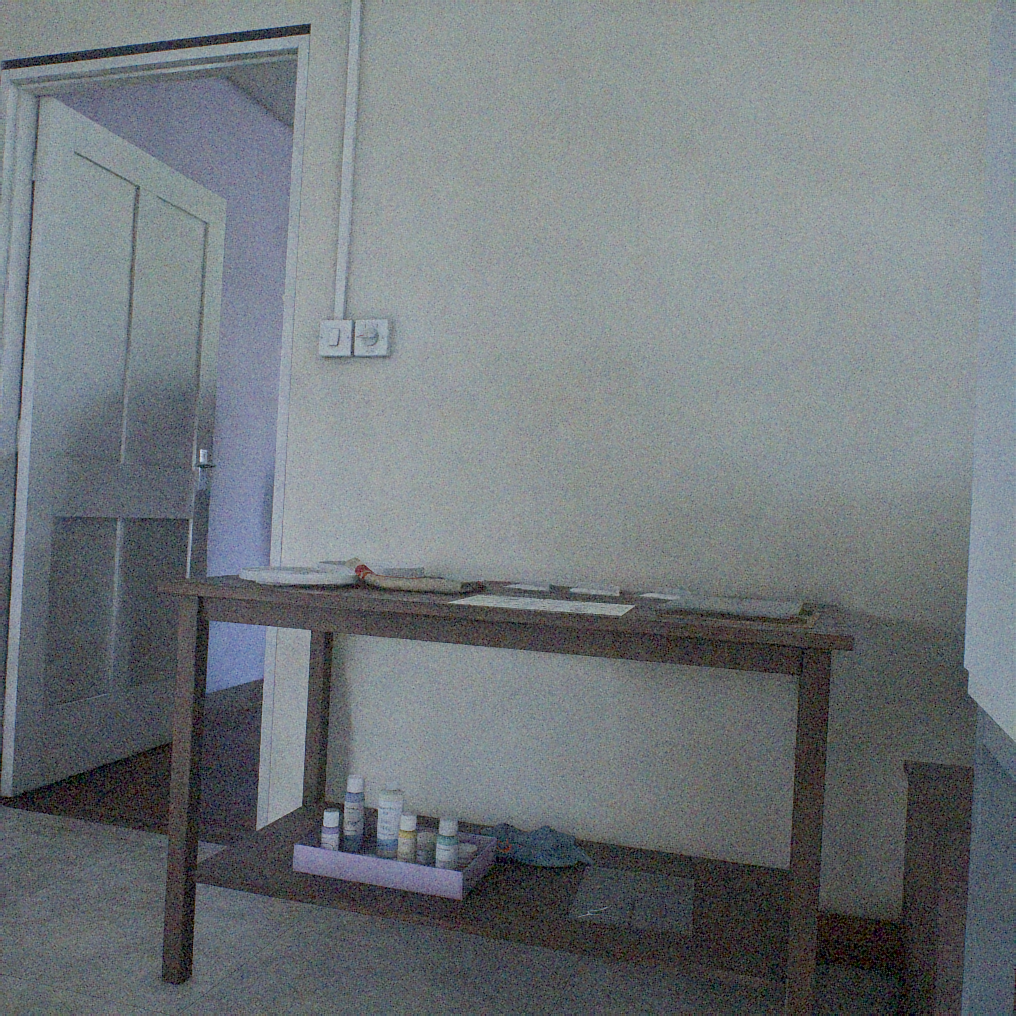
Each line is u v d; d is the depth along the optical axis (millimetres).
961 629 1896
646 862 1915
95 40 2545
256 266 4063
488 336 2200
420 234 2255
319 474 2316
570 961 1893
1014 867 1103
